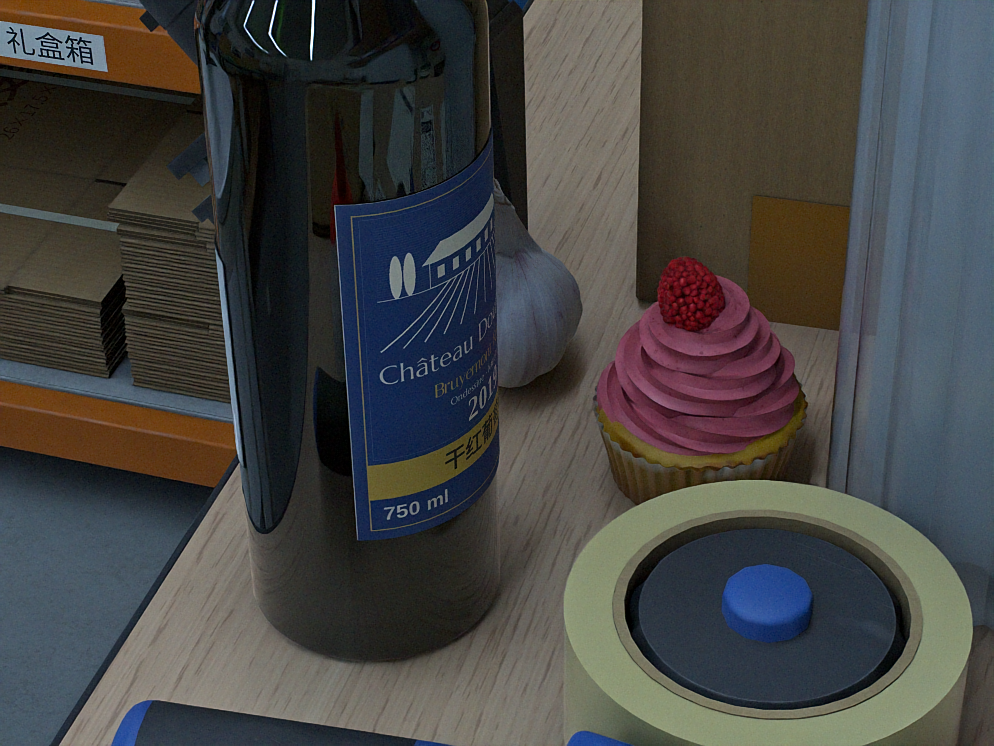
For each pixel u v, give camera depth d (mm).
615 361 737
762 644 623
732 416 720
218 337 1955
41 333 2015
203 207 757
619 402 732
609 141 921
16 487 2100
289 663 691
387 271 608
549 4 1011
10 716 1873
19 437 2019
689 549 654
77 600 1980
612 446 732
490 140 620
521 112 801
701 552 653
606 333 820
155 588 719
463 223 616
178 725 613
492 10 784
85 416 1986
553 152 915
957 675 611
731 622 627
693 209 805
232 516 745
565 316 779
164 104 2234
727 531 660
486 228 629
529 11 1007
